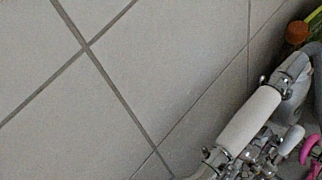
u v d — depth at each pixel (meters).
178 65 0.328
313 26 0.528
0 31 0.171
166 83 0.328
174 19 0.281
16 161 0.226
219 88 0.446
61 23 0.195
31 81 0.201
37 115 0.218
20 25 0.177
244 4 0.370
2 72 0.183
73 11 0.197
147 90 0.307
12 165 0.225
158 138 0.380
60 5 0.190
